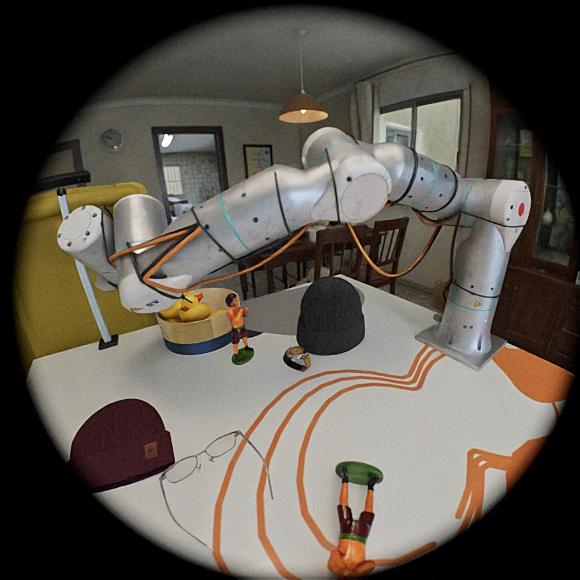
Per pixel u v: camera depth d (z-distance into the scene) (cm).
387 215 311.4
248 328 81.8
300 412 50.5
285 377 60.2
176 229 37.2
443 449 40.5
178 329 66.3
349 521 28.6
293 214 36.8
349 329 64.4
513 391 50.3
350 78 282.2
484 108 185.5
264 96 337.9
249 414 50.5
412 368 60.7
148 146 310.7
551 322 153.3
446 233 252.5
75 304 99.5
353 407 51.0
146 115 295.9
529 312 166.3
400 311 87.8
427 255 278.2
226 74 253.3
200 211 37.1
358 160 34.0
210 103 331.1
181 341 67.9
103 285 51.4
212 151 815.3
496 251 52.2
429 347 68.0
